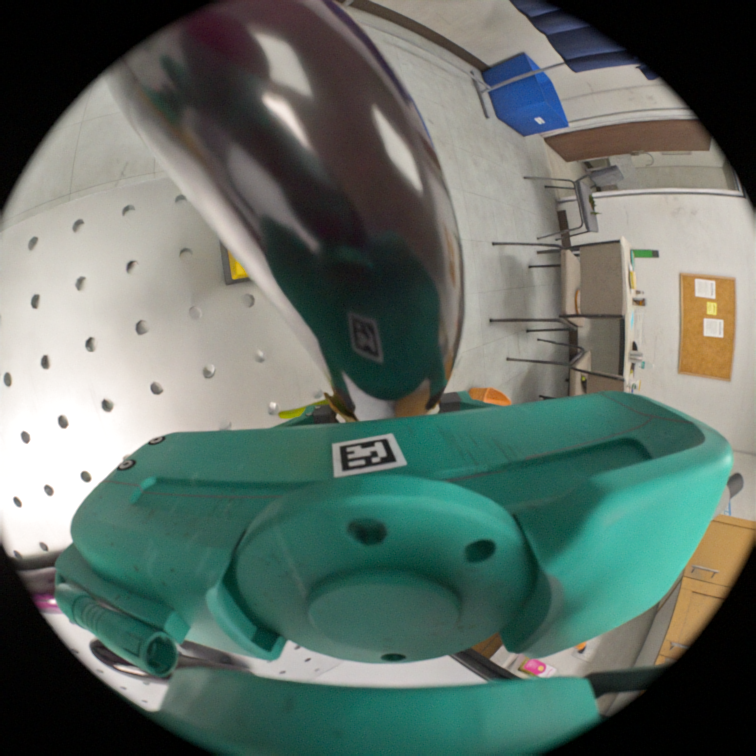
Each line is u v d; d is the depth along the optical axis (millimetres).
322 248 56
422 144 52
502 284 1812
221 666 232
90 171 492
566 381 2774
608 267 1186
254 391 272
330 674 364
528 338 2111
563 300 1450
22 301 121
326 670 370
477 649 587
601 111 1534
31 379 136
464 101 1449
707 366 1575
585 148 2200
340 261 58
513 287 1904
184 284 219
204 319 235
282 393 290
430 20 976
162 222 196
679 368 1822
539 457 68
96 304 172
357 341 77
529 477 64
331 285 63
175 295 216
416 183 54
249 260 62
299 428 103
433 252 65
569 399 96
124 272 184
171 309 216
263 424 281
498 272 1772
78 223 149
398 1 792
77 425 169
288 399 295
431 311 76
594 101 1524
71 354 162
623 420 74
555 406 93
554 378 2557
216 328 243
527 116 1585
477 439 81
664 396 2008
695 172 2051
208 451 90
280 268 60
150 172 631
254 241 56
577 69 805
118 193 162
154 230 193
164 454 89
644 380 2163
